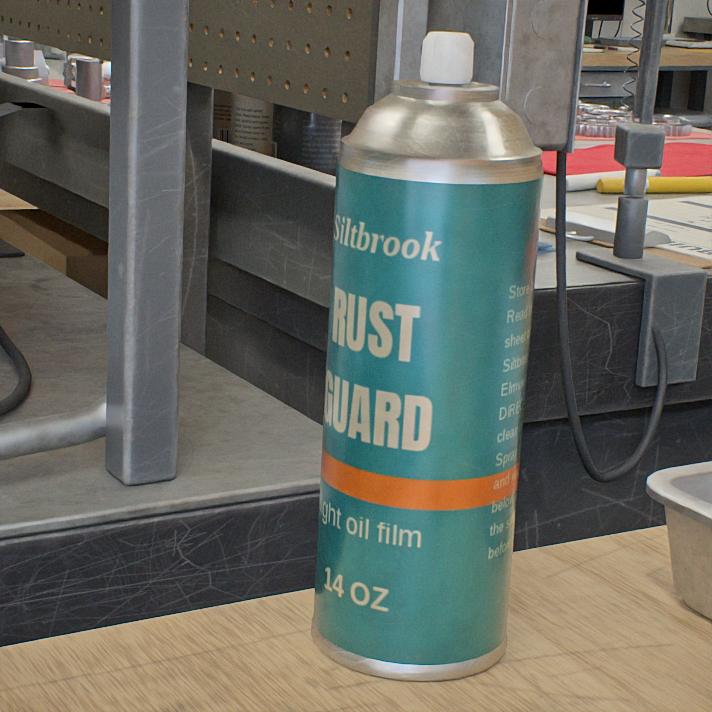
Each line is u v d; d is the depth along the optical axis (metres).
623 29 6.633
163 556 0.632
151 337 0.628
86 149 1.533
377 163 0.467
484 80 0.885
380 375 0.478
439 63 0.476
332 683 0.495
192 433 0.713
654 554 0.616
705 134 2.000
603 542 0.626
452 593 0.494
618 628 0.548
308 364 1.272
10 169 1.829
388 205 0.466
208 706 0.477
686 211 1.375
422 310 0.469
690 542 0.552
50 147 1.620
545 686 0.502
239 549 0.650
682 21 6.783
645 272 1.096
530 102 0.890
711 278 1.132
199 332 1.295
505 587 0.512
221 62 1.122
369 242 0.472
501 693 0.495
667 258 1.167
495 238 0.468
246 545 0.651
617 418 1.194
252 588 0.658
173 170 0.615
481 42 0.884
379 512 0.488
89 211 1.623
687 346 1.120
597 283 1.082
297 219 1.172
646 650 0.532
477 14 0.885
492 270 0.471
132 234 0.614
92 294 0.970
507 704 0.488
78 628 0.620
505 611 0.516
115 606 0.626
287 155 1.378
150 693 0.483
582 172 1.596
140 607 0.632
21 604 0.605
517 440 0.500
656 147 1.109
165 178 0.615
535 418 1.080
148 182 0.611
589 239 1.218
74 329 0.884
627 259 1.135
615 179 1.483
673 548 0.562
